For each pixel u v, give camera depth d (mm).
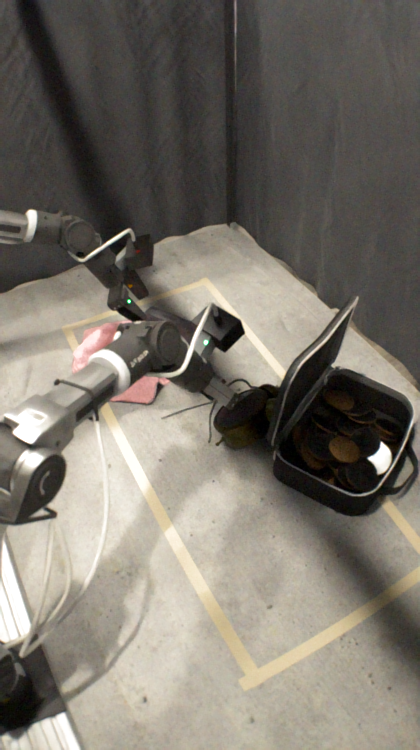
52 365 1102
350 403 946
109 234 1367
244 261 1383
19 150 1088
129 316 983
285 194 1239
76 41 979
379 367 1071
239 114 1285
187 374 693
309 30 897
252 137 1274
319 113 990
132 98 1144
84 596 722
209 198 1469
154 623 691
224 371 1075
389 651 639
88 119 1123
